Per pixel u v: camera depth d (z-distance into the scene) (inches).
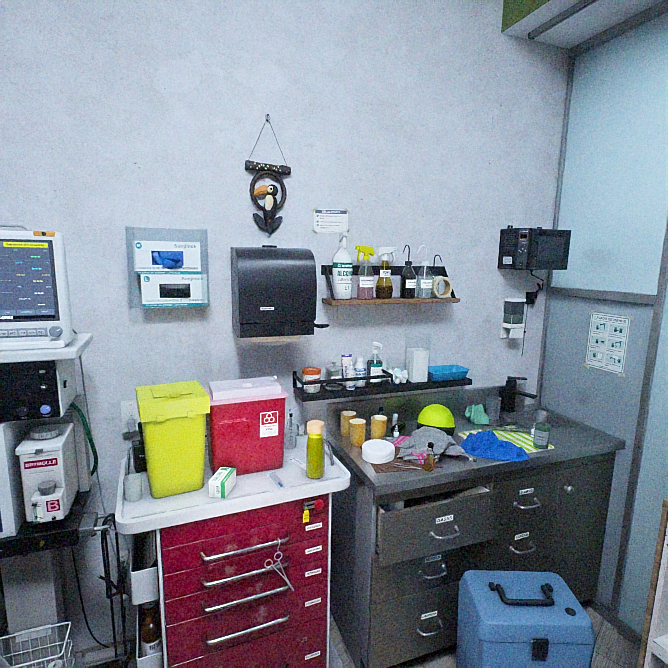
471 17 78.22
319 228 75.10
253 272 63.54
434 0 75.35
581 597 84.05
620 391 80.66
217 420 58.52
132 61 61.73
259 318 65.01
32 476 51.14
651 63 72.99
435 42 76.69
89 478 61.08
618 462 81.65
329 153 73.55
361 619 70.73
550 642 57.58
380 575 66.36
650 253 74.52
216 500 55.06
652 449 75.68
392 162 77.69
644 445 76.95
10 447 50.36
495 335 92.14
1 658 54.55
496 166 85.24
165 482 55.06
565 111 88.26
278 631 60.97
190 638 55.82
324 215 75.02
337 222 76.03
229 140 67.84
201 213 68.22
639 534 78.51
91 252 63.95
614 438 80.03
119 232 64.76
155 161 64.82
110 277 65.36
